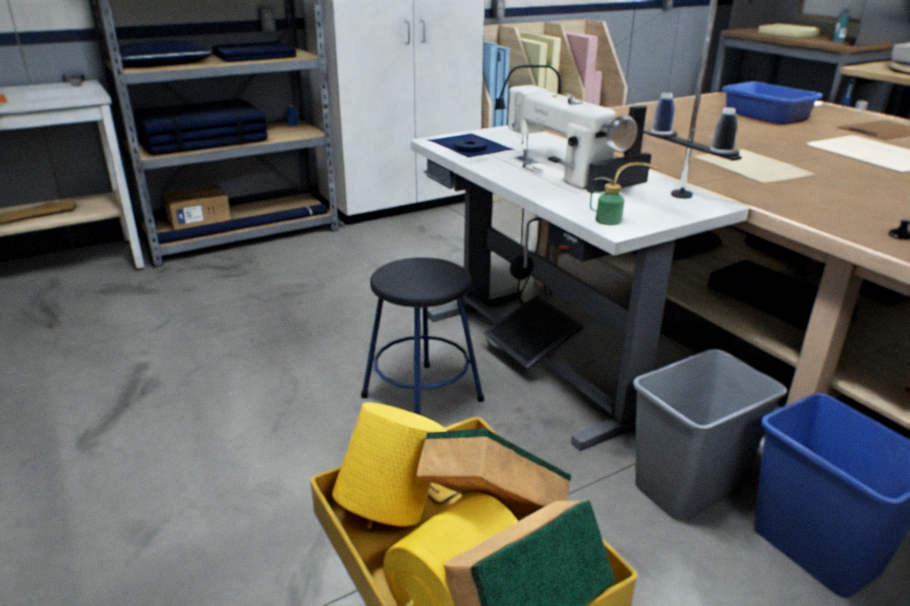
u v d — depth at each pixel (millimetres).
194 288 3356
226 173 4016
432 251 3768
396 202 4139
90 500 2105
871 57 4574
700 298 2726
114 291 3322
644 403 2005
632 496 2139
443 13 3809
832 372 2199
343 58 3625
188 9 3577
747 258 3067
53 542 1960
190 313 3137
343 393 2603
